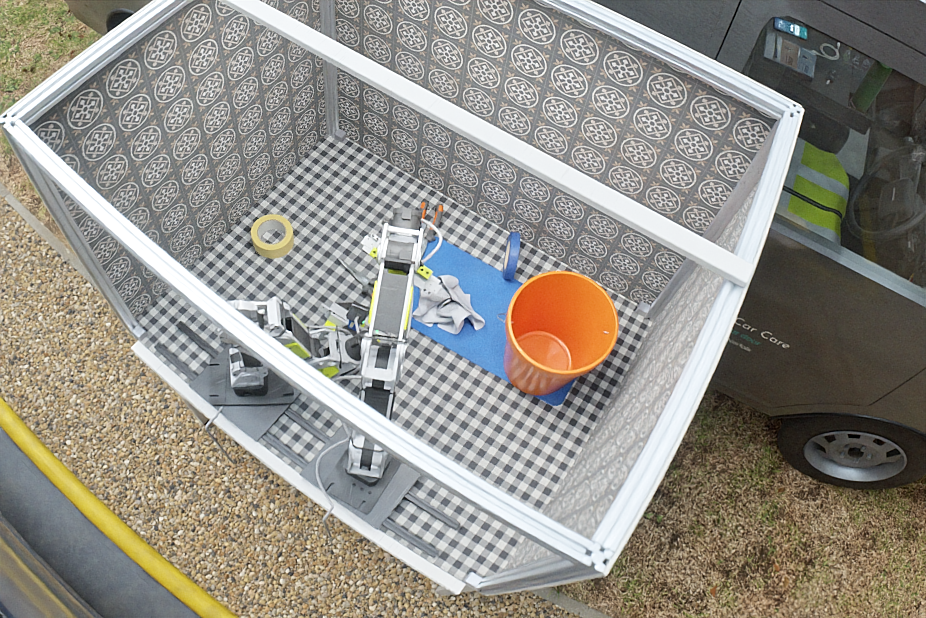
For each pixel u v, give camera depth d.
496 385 1.613
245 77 1.688
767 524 1.937
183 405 2.395
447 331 1.723
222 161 1.764
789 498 1.995
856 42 1.206
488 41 1.560
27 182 3.108
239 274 1.841
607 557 0.628
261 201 2.015
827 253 1.447
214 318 0.864
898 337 1.387
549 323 1.680
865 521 1.849
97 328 2.605
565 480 1.379
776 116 1.138
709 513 2.006
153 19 1.289
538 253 1.889
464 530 1.343
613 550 0.633
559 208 1.739
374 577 1.937
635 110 1.397
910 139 1.942
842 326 1.497
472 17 1.548
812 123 2.116
